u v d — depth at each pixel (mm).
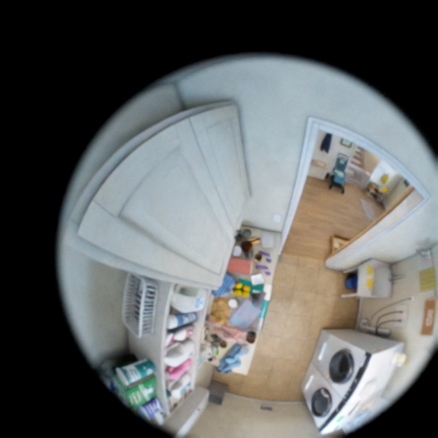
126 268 149
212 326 1068
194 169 263
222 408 796
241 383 1405
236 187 601
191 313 592
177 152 182
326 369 1002
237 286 1149
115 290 246
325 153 2372
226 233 646
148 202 166
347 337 1145
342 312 1800
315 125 298
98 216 63
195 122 162
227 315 1102
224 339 960
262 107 270
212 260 539
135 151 80
